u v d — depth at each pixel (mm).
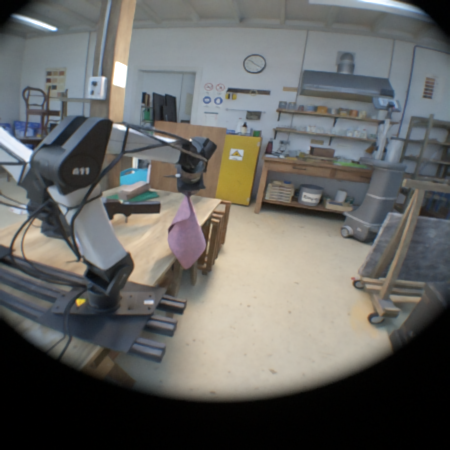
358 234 2336
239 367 917
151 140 436
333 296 1474
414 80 2758
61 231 389
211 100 3392
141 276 626
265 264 1822
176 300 515
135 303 471
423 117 2780
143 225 946
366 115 2889
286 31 2971
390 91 2417
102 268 405
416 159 2650
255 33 3060
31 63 3933
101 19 1186
